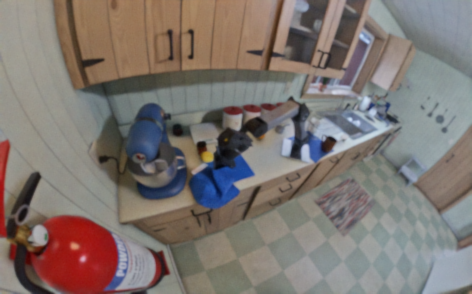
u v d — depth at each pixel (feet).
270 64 2.056
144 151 1.392
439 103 4.687
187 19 1.220
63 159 0.915
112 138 2.278
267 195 3.476
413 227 4.609
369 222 4.953
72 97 1.135
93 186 1.336
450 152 4.519
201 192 2.085
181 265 3.458
